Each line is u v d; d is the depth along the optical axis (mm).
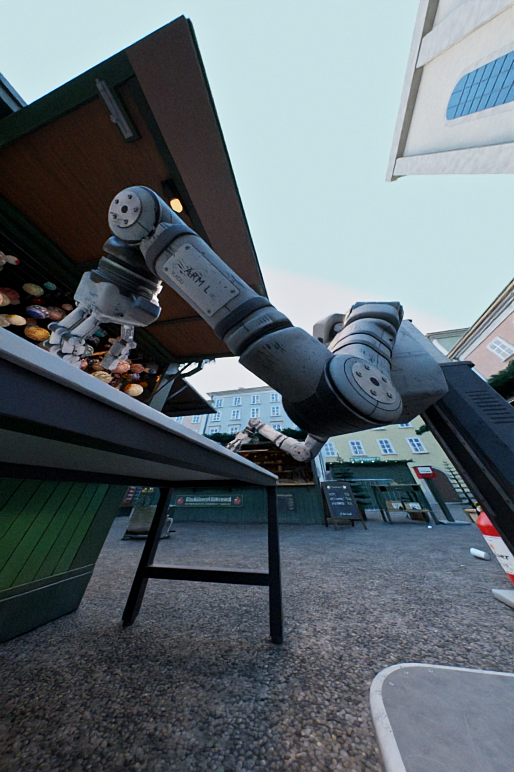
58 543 964
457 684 316
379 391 171
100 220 991
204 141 717
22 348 154
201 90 625
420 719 267
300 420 193
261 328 172
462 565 1547
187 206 895
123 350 301
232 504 4486
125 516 5820
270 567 886
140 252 216
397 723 262
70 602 954
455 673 336
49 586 896
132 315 209
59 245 1117
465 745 239
